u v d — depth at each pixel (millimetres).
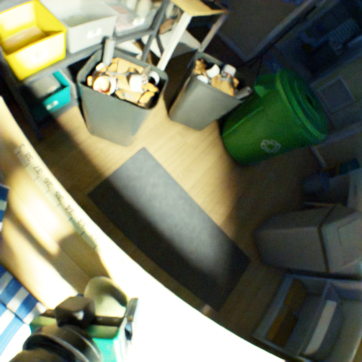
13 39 517
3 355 100
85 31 665
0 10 238
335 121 3082
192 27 1881
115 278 224
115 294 180
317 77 2925
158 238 1125
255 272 1379
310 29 4578
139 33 848
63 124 1035
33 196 203
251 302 1294
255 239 1428
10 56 399
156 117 1340
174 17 1160
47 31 582
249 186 1565
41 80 830
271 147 1222
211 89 990
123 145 1143
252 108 1183
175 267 1120
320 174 1742
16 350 119
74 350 70
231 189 1469
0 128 195
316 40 4306
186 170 1336
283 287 1423
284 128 1035
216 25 1150
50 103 806
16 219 185
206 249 1243
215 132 1549
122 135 1013
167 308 240
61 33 499
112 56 786
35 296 170
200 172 1383
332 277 1197
